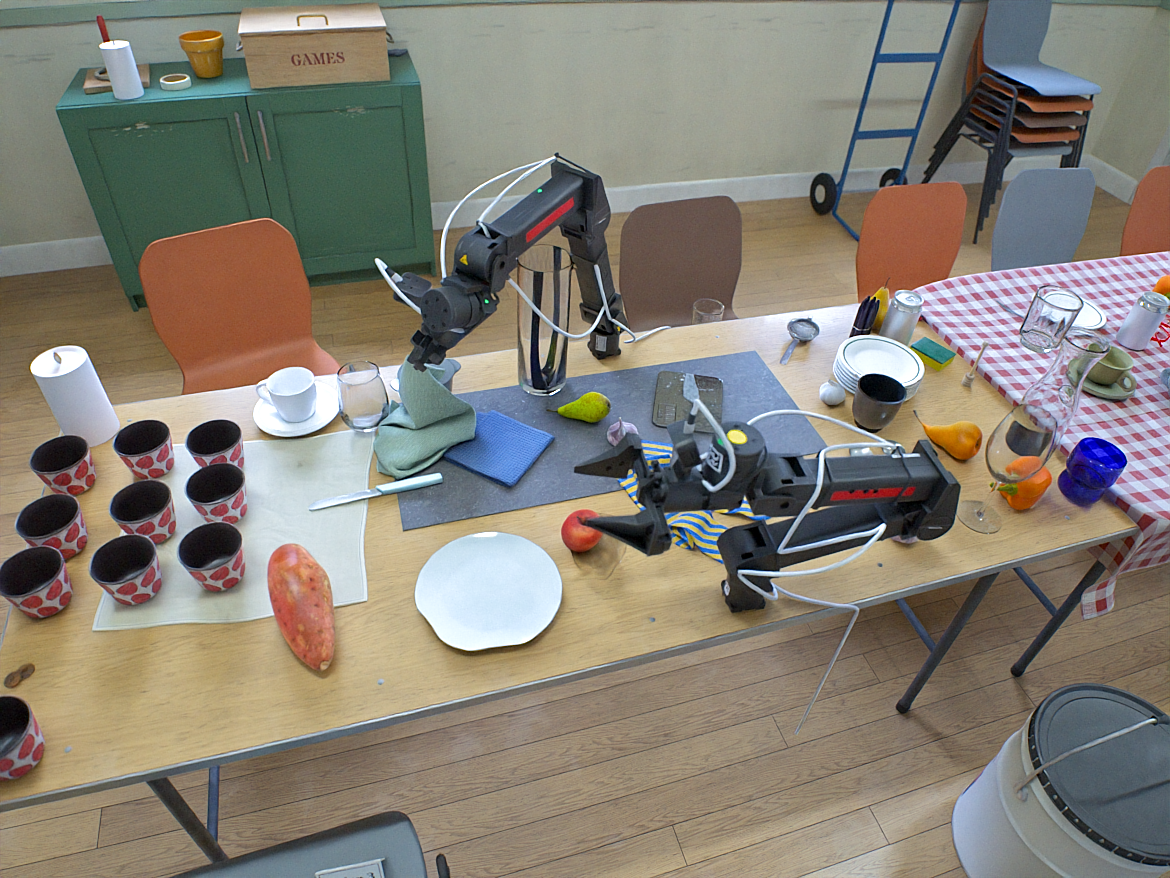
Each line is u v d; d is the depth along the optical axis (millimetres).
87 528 1186
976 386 1583
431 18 2886
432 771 1649
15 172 2793
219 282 1870
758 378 1559
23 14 2471
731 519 1273
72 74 2646
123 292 2960
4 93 2617
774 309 3097
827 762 1707
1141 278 1965
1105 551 1410
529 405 1460
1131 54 3932
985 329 1739
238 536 1116
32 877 1435
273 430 1349
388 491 1266
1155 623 2028
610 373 1546
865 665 1898
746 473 923
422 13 2865
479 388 1493
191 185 2618
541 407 1457
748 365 1590
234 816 1552
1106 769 1308
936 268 2377
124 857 1477
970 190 4106
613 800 1623
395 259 3025
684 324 2202
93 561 1059
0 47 2525
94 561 1061
